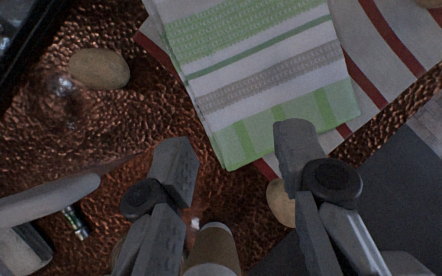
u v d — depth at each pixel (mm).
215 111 196
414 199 299
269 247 244
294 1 181
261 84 196
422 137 1234
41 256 240
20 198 119
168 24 182
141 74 214
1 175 239
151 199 54
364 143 220
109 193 238
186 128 223
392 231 308
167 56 209
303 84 190
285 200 184
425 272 272
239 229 241
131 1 203
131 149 228
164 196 58
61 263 257
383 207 302
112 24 207
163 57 209
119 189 237
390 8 196
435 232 307
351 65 206
